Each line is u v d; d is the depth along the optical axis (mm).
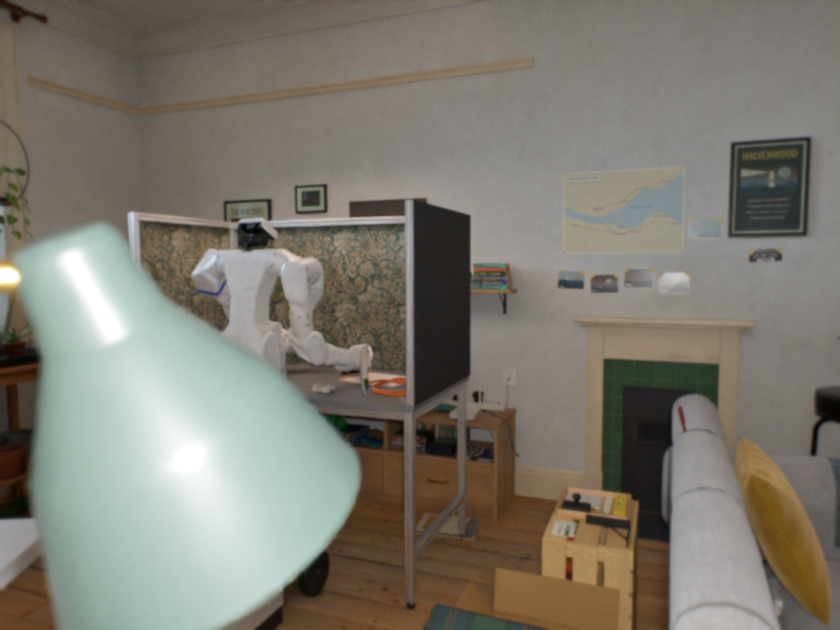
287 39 3881
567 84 3278
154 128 4322
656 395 3220
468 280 2867
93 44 4010
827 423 2951
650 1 3102
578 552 1778
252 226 2397
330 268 3156
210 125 4145
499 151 3438
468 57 3464
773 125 2945
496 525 3119
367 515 3253
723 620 715
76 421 263
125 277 279
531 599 1810
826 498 1828
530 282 3427
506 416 3285
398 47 3613
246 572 265
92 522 257
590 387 3324
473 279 3388
